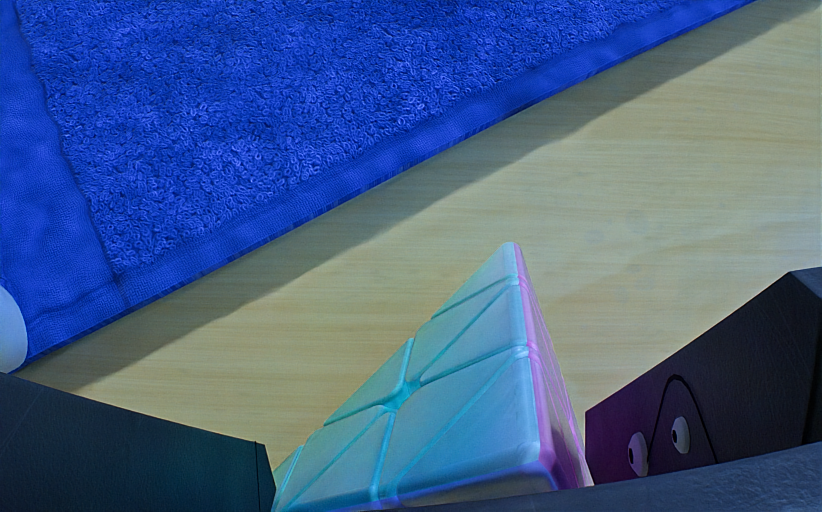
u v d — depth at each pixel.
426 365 0.140
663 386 0.077
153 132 0.179
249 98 0.183
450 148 0.193
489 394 0.105
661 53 0.207
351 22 0.192
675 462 0.074
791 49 0.211
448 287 0.181
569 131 0.196
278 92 0.184
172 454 0.087
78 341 0.173
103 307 0.165
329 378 0.173
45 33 0.189
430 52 0.190
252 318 0.177
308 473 0.136
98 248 0.169
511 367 0.108
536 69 0.190
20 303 0.164
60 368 0.170
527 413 0.092
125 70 0.185
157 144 0.178
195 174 0.176
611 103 0.200
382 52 0.189
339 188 0.176
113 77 0.184
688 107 0.201
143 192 0.174
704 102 0.202
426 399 0.124
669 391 0.075
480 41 0.192
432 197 0.188
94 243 0.170
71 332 0.162
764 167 0.196
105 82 0.184
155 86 0.184
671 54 0.207
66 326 0.163
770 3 0.217
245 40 0.189
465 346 0.132
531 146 0.194
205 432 0.101
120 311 0.165
